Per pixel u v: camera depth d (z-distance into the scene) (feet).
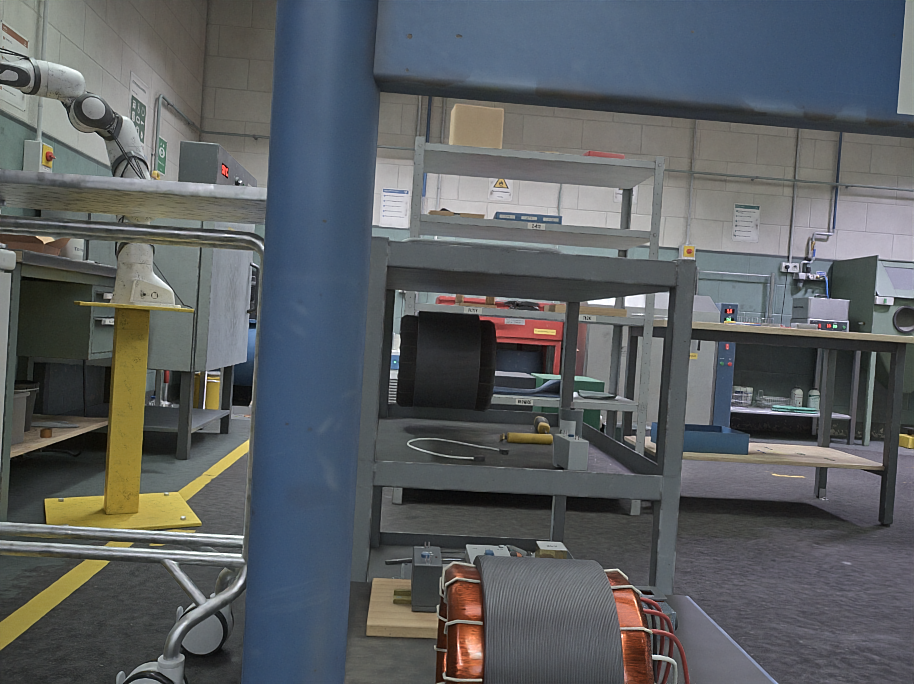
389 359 6.144
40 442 8.825
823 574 7.851
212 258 11.521
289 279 0.604
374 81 0.621
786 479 13.369
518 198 20.213
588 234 9.797
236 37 19.625
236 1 19.605
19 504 8.482
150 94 15.842
